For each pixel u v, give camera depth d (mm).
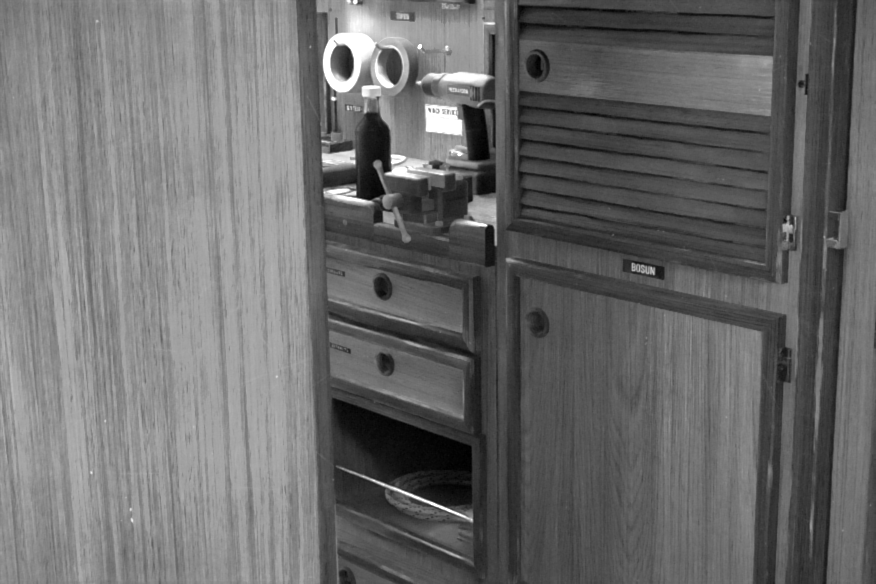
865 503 1722
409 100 2856
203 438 1051
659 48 1820
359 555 2475
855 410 1708
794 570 1772
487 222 2278
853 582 1755
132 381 994
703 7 1764
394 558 2435
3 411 920
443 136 2804
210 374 1047
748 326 1793
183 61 986
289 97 1064
